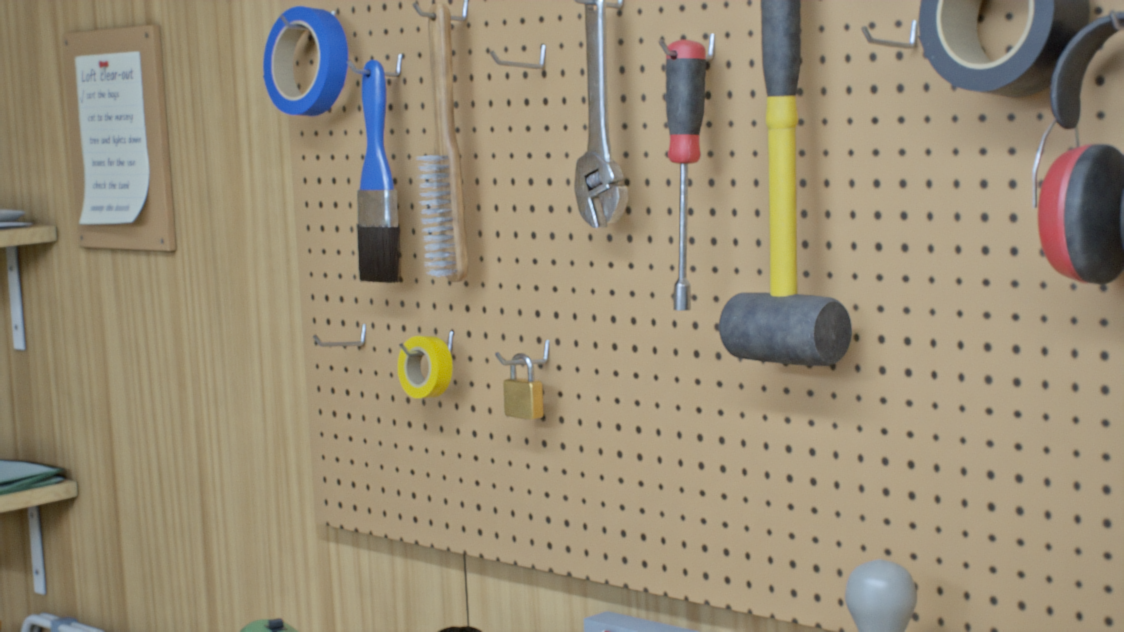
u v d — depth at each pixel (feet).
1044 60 4.596
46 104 8.349
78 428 8.485
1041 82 4.680
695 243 5.691
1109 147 4.541
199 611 7.975
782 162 5.221
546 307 6.171
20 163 8.564
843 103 5.252
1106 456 4.813
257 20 7.212
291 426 7.367
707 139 5.610
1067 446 4.888
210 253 7.610
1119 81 4.665
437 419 6.618
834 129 5.283
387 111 6.610
